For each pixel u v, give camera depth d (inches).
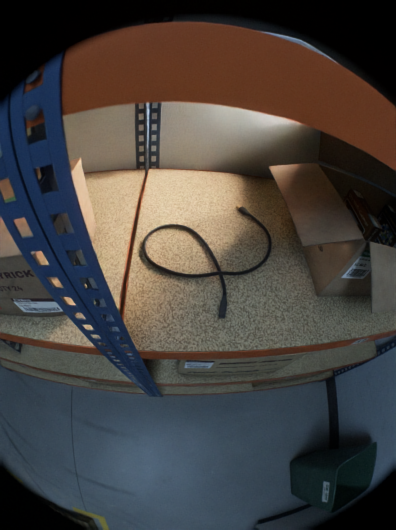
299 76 2.45
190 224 22.19
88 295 8.57
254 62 2.35
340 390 46.40
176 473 38.75
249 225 23.04
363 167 17.98
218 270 19.46
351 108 2.74
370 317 19.04
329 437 44.36
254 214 24.04
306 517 22.86
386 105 2.15
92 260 6.74
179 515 31.39
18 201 4.33
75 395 45.21
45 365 28.38
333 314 18.78
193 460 41.04
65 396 44.49
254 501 34.67
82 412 43.36
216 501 34.79
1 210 4.37
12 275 10.68
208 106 20.36
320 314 18.64
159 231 21.34
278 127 22.32
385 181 18.62
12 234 5.26
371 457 23.67
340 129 3.31
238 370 28.58
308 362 33.49
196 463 40.67
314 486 27.04
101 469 36.21
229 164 27.51
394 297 12.89
